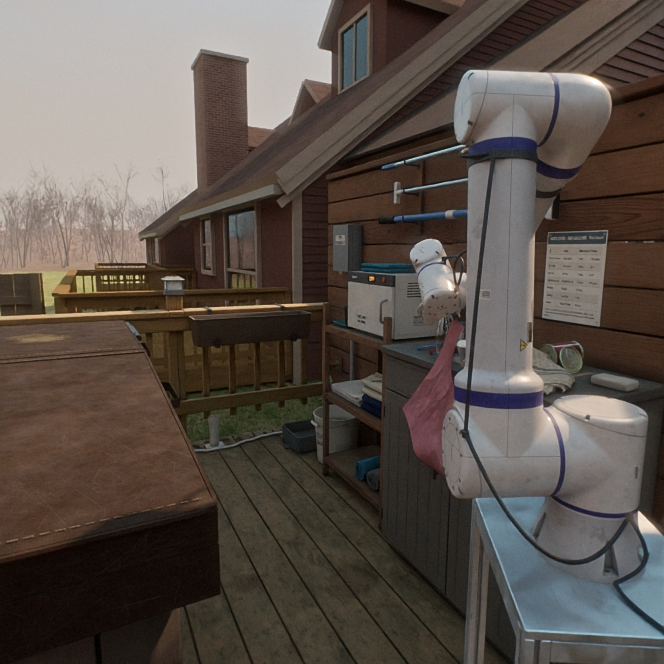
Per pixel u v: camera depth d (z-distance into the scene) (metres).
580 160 0.902
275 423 4.666
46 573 0.596
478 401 0.826
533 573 0.861
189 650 1.579
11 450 0.837
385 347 1.982
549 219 1.712
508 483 0.819
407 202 2.588
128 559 0.641
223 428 4.481
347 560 2.046
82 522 0.642
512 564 0.885
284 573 1.960
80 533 0.620
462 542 1.645
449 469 0.899
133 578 0.647
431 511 1.791
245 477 2.783
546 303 1.833
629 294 1.551
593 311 1.663
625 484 0.832
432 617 1.732
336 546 2.143
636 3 4.562
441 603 1.801
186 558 0.679
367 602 1.803
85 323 2.316
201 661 1.537
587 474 0.824
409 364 1.861
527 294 0.830
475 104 0.801
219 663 1.530
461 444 0.825
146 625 0.710
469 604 1.167
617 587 0.809
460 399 0.860
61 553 0.601
